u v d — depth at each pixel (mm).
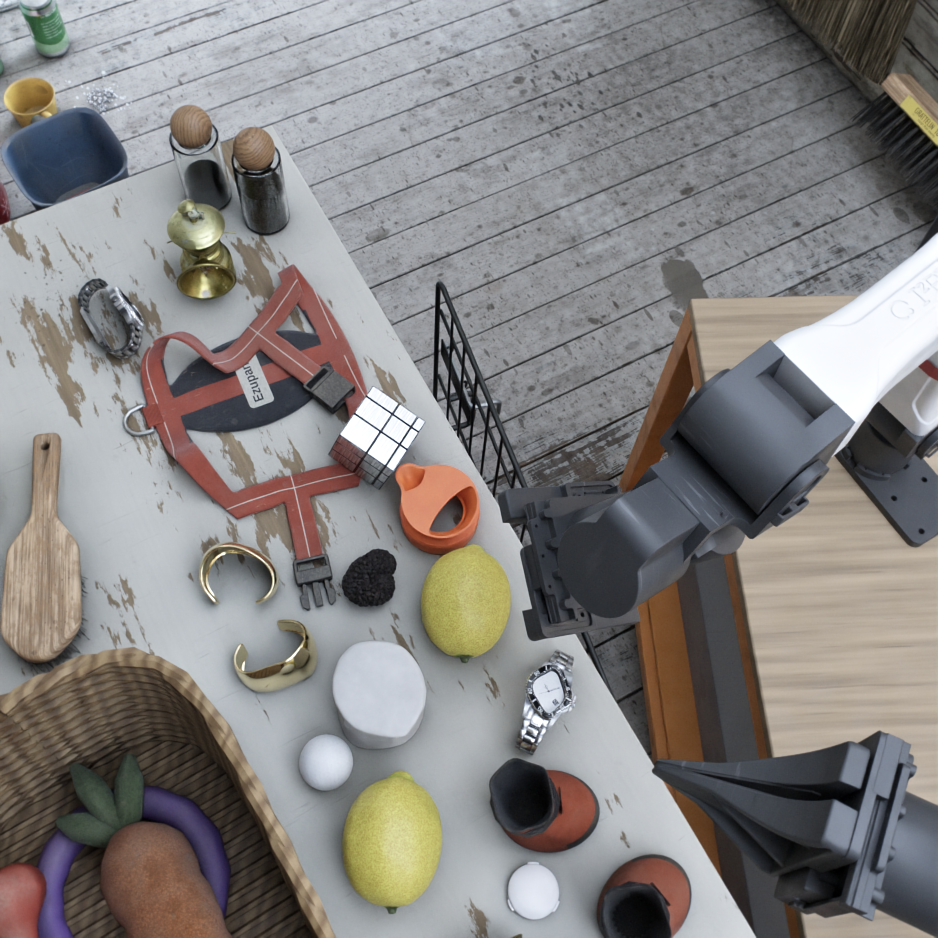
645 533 573
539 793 829
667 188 1980
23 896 744
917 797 515
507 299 1858
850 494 1053
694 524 591
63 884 801
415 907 824
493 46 2127
